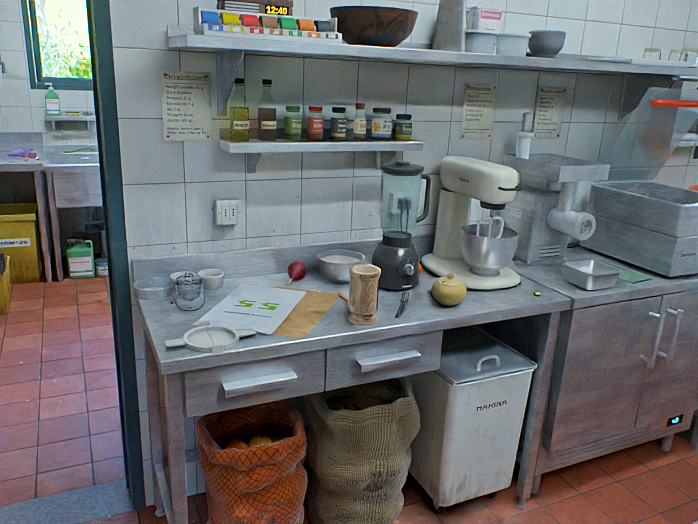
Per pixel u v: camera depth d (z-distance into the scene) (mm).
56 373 3180
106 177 1871
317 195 2171
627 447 2545
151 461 2150
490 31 1966
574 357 2151
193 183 1971
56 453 2534
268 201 2099
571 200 2247
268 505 1926
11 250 4307
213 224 2040
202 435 1932
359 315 1762
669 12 2621
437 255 2343
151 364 2017
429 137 2297
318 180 2156
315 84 2046
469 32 1980
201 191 1990
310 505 2236
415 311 1883
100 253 5188
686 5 2651
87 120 4814
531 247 2345
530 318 2274
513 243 2071
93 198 4376
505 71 2354
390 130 2109
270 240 2146
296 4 1940
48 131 4746
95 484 2362
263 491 1926
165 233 1981
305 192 2148
